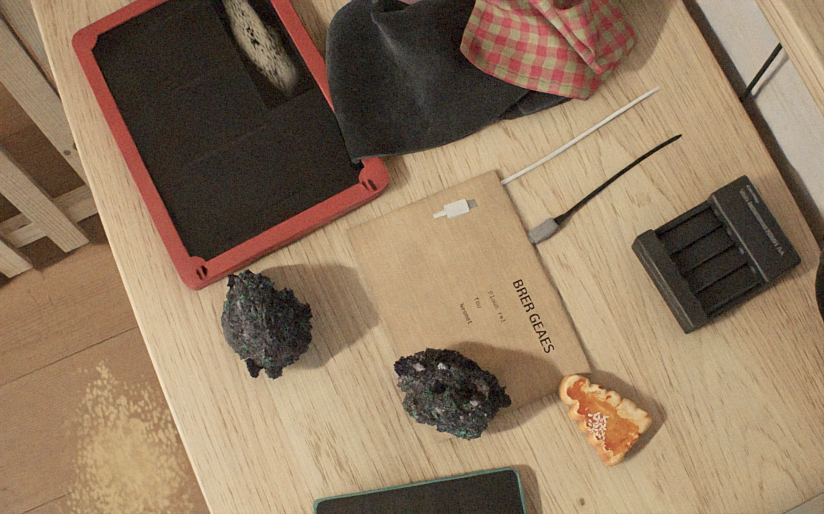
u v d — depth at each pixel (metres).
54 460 1.509
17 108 1.651
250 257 0.801
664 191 0.828
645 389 0.788
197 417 0.784
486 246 0.813
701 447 0.777
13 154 1.631
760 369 0.792
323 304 0.805
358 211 0.824
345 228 0.820
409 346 0.793
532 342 0.794
